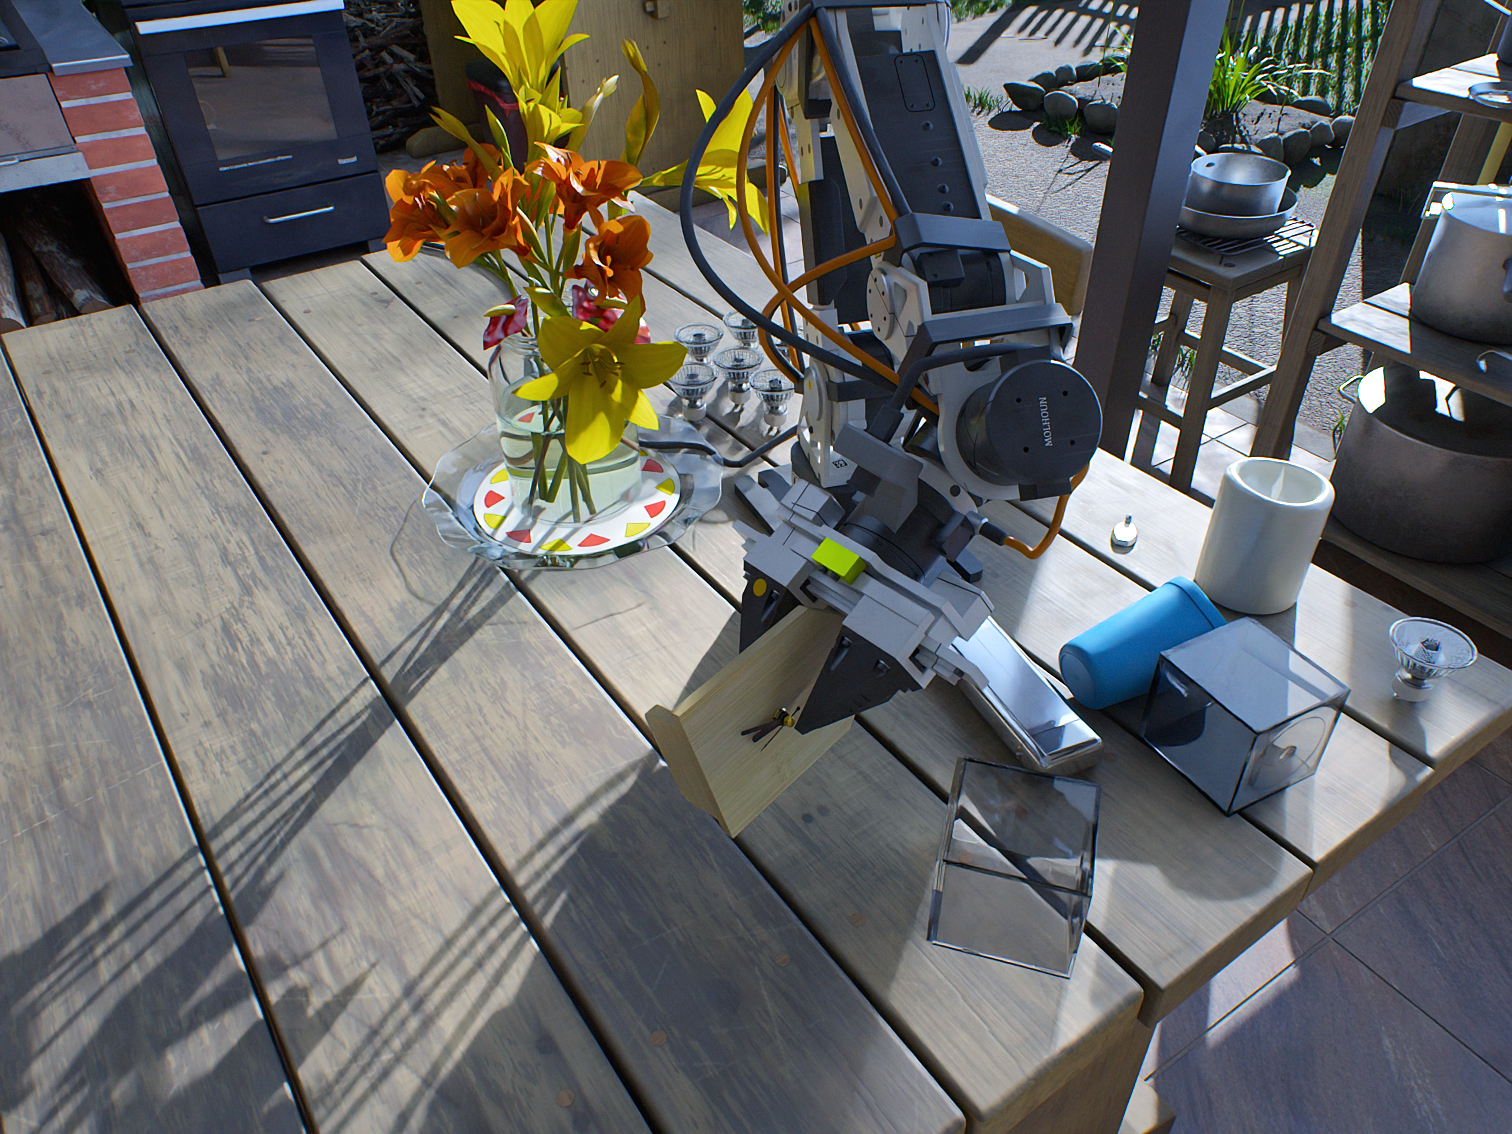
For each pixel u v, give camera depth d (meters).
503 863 0.681
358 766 0.745
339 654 0.833
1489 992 1.442
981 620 0.616
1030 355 0.554
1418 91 1.645
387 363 1.200
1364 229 3.376
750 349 1.096
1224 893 0.658
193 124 2.949
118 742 0.768
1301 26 5.235
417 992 0.615
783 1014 0.600
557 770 0.738
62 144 2.567
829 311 0.789
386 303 1.318
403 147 4.186
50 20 2.799
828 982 0.614
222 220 3.100
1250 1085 1.351
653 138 3.462
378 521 0.966
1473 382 1.724
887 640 0.590
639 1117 0.560
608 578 0.902
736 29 3.447
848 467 0.866
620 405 0.798
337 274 1.385
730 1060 0.581
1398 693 0.767
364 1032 0.598
